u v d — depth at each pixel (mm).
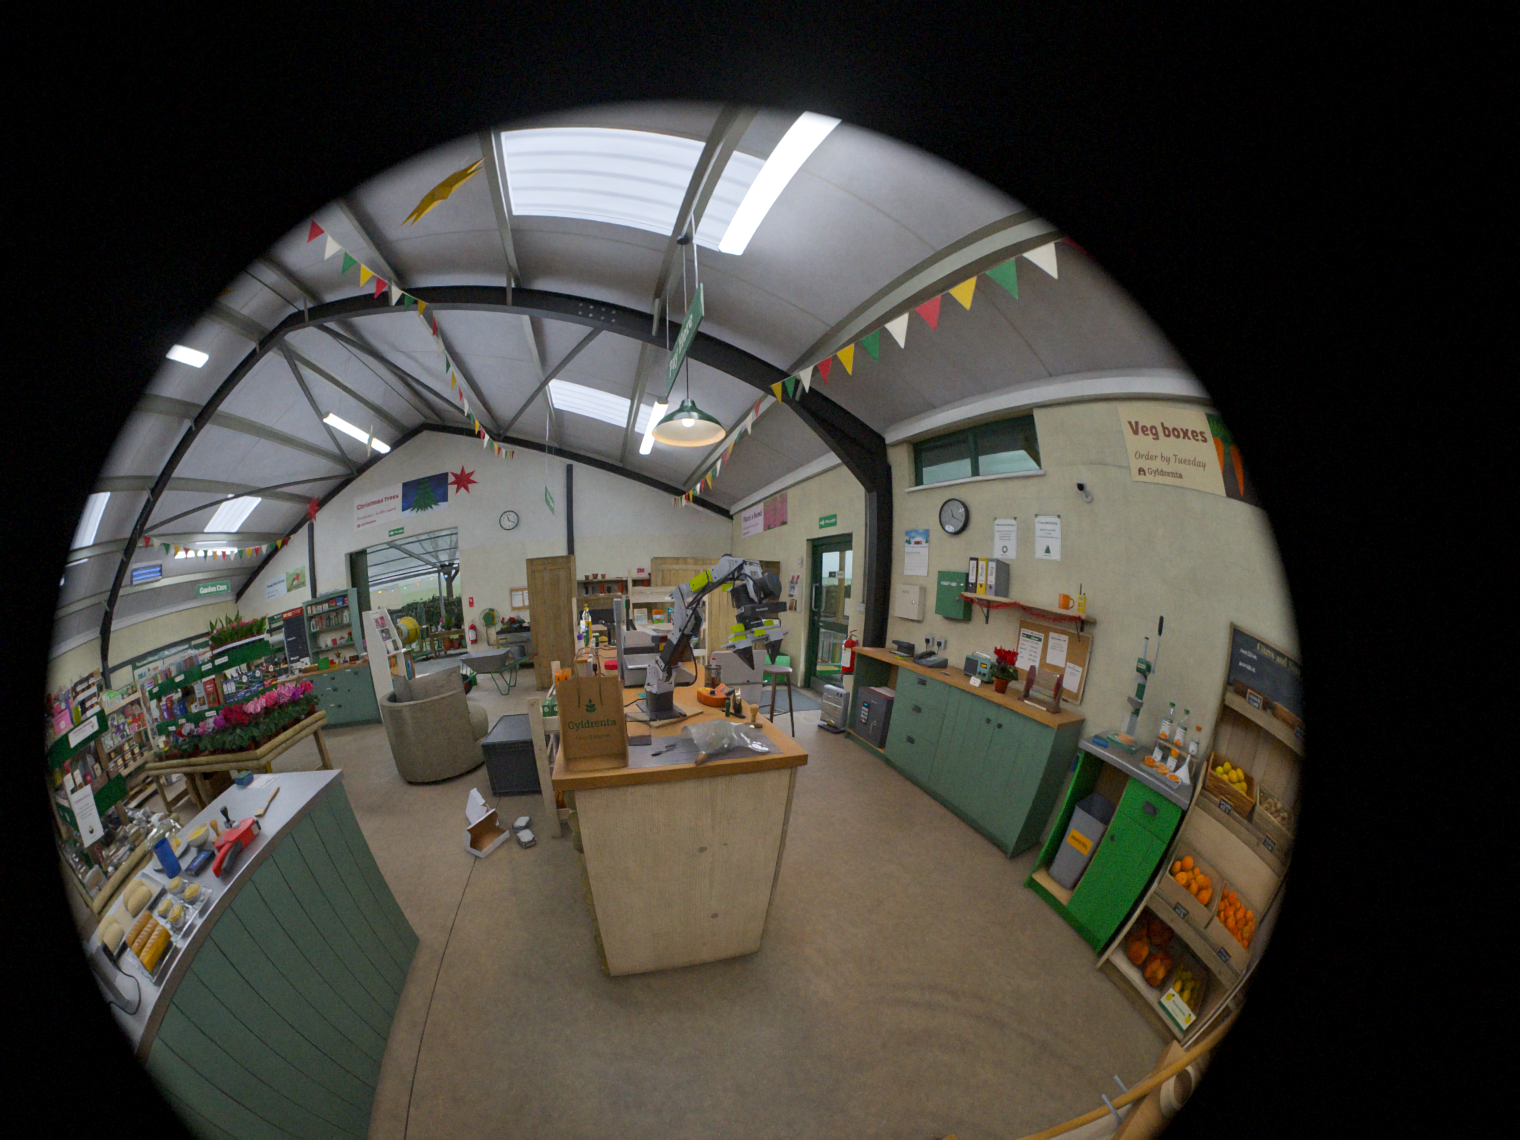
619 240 1002
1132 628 936
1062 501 1172
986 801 1808
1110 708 1164
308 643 3693
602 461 5946
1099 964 727
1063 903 1099
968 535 2046
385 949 1015
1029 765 1488
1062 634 1449
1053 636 1520
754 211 553
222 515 2485
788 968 1266
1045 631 1577
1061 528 1256
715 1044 984
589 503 6315
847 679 4003
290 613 3418
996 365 1006
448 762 2622
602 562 6803
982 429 1586
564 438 5408
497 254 1015
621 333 1915
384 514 5384
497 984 1162
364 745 3366
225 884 394
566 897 1656
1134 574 834
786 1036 987
